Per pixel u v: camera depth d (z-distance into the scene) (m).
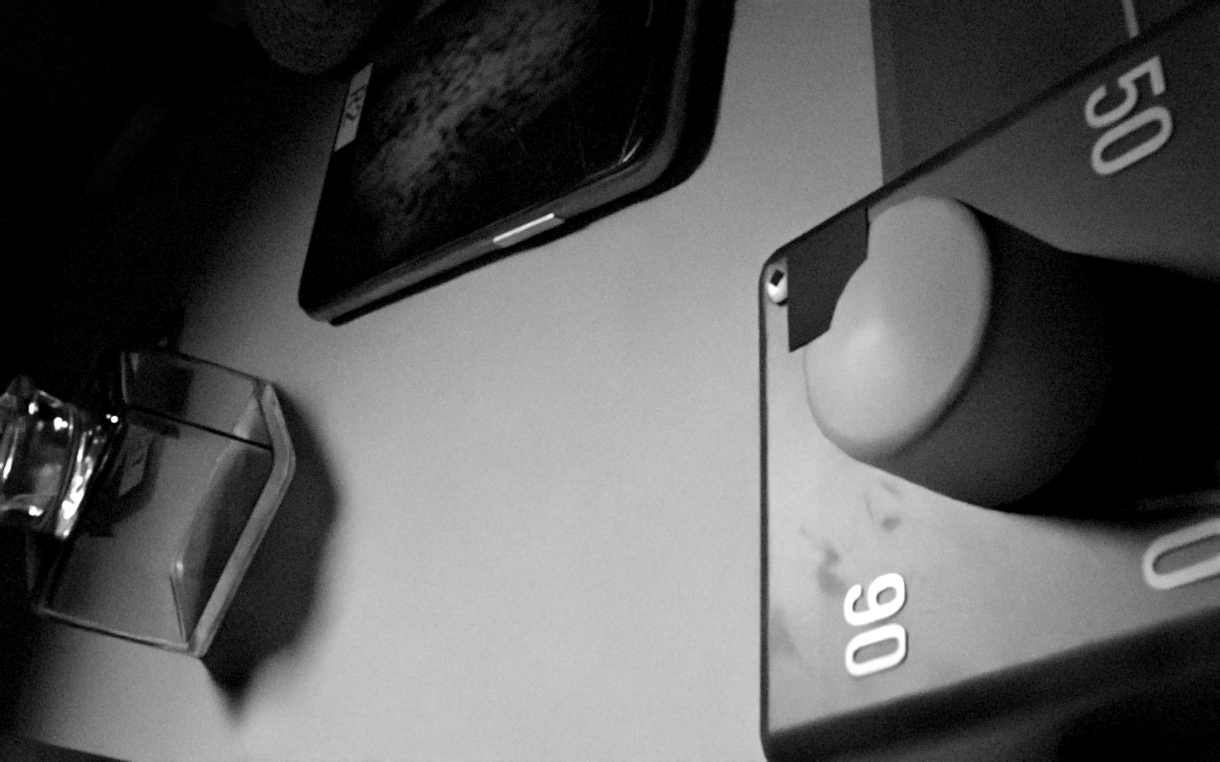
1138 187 0.136
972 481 0.133
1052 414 0.129
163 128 0.576
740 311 0.235
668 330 0.250
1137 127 0.138
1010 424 0.127
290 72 0.473
